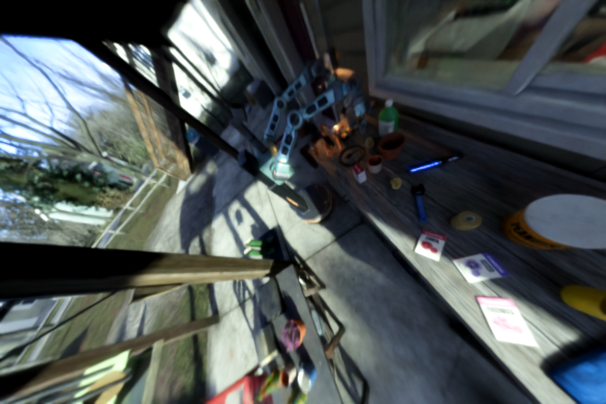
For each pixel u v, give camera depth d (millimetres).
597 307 315
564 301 366
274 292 1102
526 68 398
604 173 392
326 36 905
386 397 991
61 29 1085
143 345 1419
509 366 379
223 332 1956
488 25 709
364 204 767
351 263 1452
